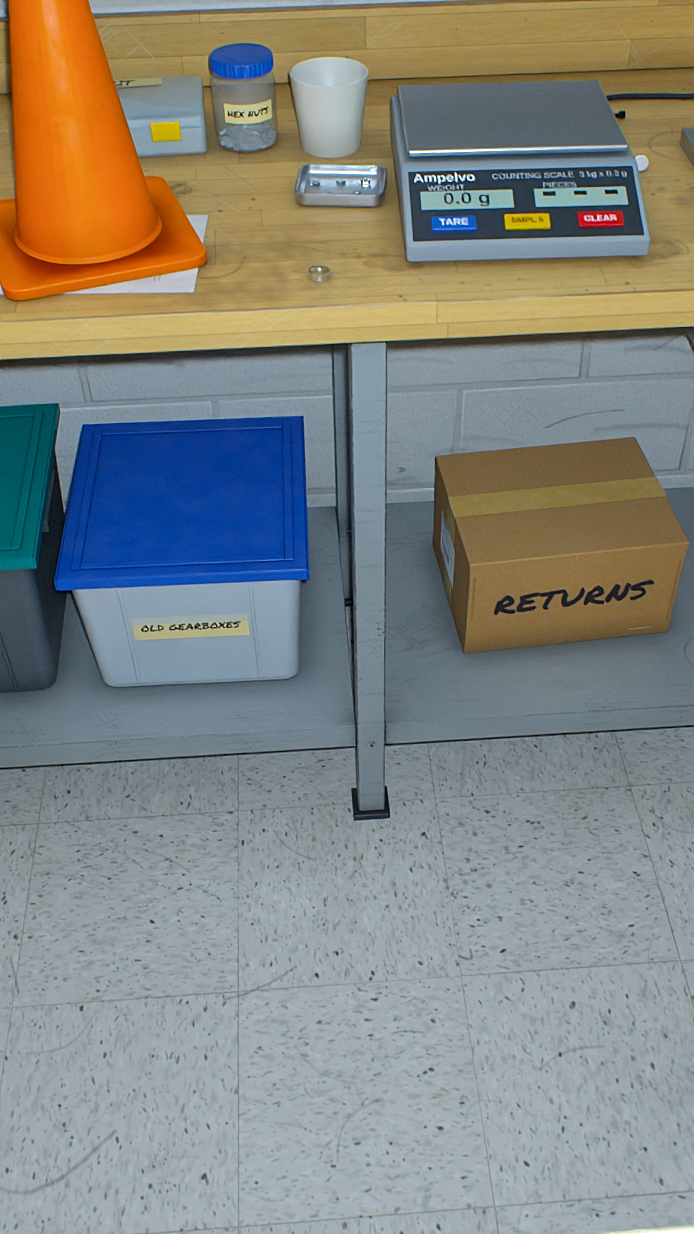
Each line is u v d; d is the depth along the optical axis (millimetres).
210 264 1262
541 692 1776
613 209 1255
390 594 1929
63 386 1933
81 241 1229
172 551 1647
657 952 1696
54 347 1210
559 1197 1463
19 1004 1650
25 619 1674
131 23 1543
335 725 1735
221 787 1910
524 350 1947
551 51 1603
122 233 1241
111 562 1628
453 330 1229
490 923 1731
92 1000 1653
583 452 1890
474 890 1771
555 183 1270
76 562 1629
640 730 1984
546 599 1774
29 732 1732
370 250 1280
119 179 1217
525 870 1794
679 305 1227
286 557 1631
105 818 1870
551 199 1260
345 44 1579
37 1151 1509
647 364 1981
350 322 1214
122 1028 1624
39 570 1674
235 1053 1597
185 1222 1447
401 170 1280
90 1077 1576
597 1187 1470
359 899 1762
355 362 1305
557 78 1611
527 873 1790
